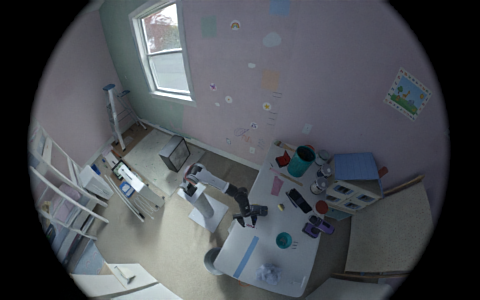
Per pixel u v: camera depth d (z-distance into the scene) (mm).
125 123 2447
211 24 756
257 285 517
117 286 409
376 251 666
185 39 916
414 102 401
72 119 1213
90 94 1421
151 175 1780
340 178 890
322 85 782
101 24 899
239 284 948
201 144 2117
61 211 705
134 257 985
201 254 1153
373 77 532
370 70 516
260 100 1122
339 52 563
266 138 1420
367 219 1013
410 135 544
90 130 1654
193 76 1221
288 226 760
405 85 396
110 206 1351
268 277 532
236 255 644
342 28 443
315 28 530
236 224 776
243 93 1144
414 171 646
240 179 1809
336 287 632
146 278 780
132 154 2034
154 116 2234
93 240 938
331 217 1358
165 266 1002
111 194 1459
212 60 1011
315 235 662
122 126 2394
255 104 1176
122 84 1964
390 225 695
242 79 1044
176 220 1388
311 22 512
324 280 879
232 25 720
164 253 1103
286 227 757
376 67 476
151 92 1713
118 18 812
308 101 924
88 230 1002
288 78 872
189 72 1181
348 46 503
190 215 1437
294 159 921
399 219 628
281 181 985
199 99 1431
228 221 1427
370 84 575
